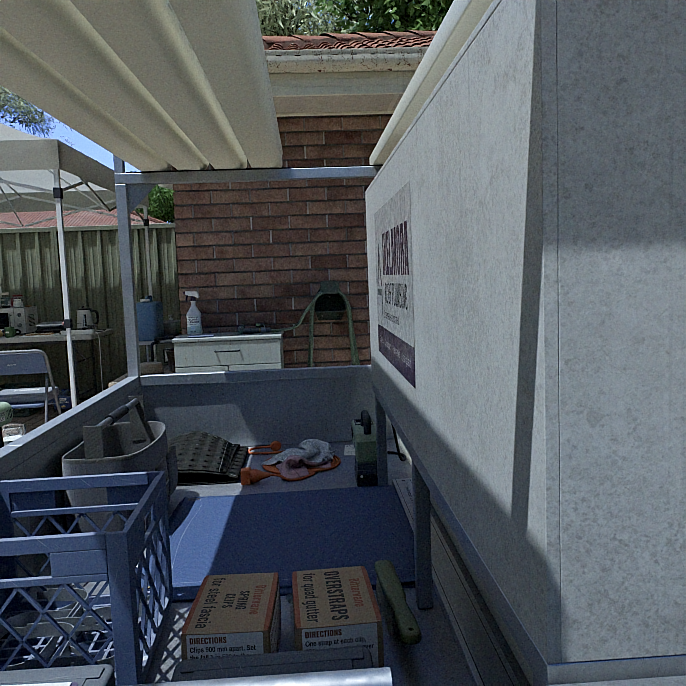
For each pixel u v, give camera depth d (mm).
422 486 1287
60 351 7012
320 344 4349
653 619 549
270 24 19141
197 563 1528
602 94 507
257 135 1944
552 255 516
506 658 1135
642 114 510
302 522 1762
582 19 501
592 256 518
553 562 539
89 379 7066
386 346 1609
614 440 533
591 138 510
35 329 6692
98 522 1637
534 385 548
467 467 804
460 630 1195
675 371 531
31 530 1549
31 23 1055
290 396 2626
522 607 607
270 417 2629
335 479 2169
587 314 522
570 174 511
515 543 621
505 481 645
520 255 570
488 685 1034
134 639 1032
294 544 1619
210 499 1971
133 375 2561
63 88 1449
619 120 510
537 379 540
